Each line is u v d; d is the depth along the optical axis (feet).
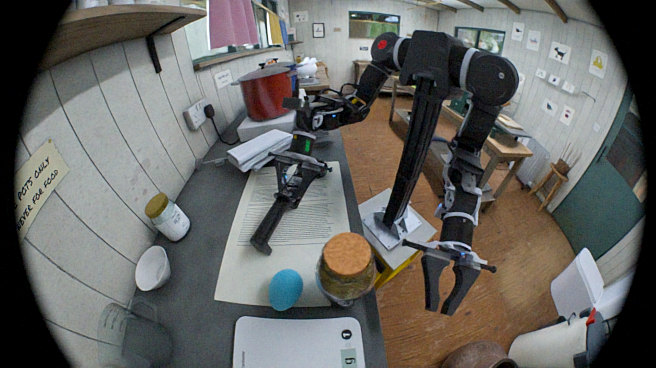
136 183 1.017
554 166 3.260
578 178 2.406
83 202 0.457
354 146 7.144
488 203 4.137
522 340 1.370
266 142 1.838
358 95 1.745
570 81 1.892
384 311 2.893
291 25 8.985
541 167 4.139
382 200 3.014
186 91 1.660
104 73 0.487
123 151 0.858
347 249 0.569
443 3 6.110
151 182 1.210
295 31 7.285
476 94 0.847
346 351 0.659
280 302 0.784
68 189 0.329
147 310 0.691
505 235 3.668
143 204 1.089
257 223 1.338
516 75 0.572
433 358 2.016
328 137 2.277
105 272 0.539
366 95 1.680
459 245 0.686
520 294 2.358
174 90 1.431
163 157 1.383
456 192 0.826
